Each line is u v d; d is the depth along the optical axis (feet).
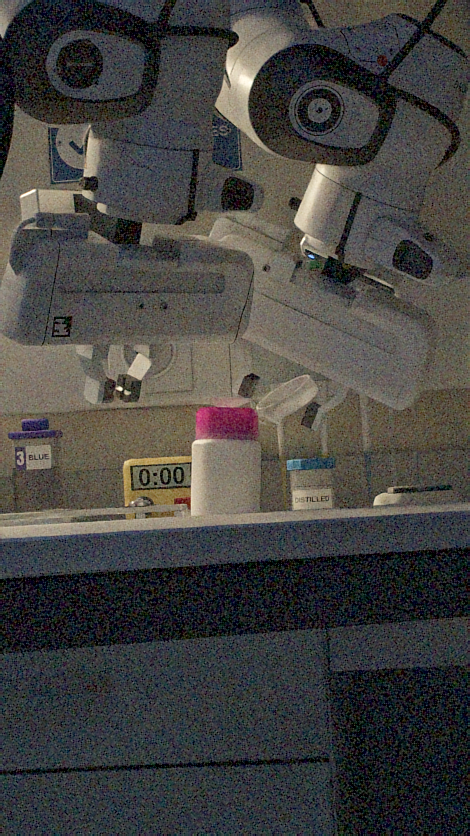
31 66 4.182
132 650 4.663
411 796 6.381
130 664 4.662
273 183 6.581
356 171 4.834
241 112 4.741
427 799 6.376
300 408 6.549
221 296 4.726
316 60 4.641
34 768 4.679
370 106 4.697
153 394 6.441
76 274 4.465
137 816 4.650
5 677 4.691
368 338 5.001
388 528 2.746
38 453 6.010
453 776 6.370
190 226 6.604
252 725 4.629
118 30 4.222
